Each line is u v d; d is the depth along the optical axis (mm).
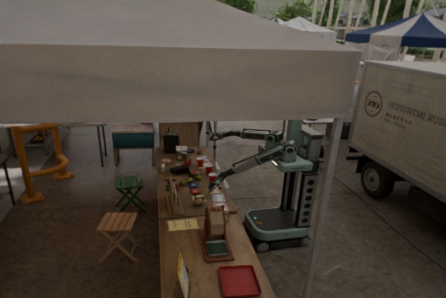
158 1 1603
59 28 1298
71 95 1243
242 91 1342
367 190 4752
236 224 2761
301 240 3539
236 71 1306
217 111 1357
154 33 1331
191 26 1424
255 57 1298
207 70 1285
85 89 1243
